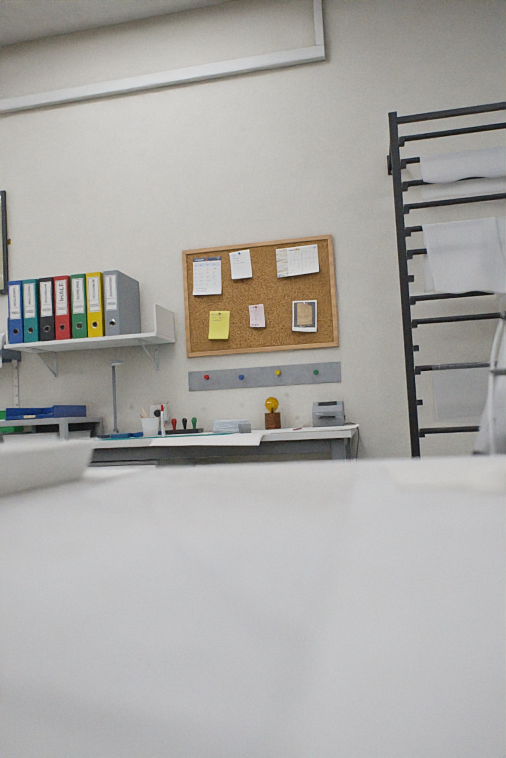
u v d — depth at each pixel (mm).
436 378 2884
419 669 190
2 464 674
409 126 2960
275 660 201
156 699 177
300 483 689
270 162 3092
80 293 2946
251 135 3118
